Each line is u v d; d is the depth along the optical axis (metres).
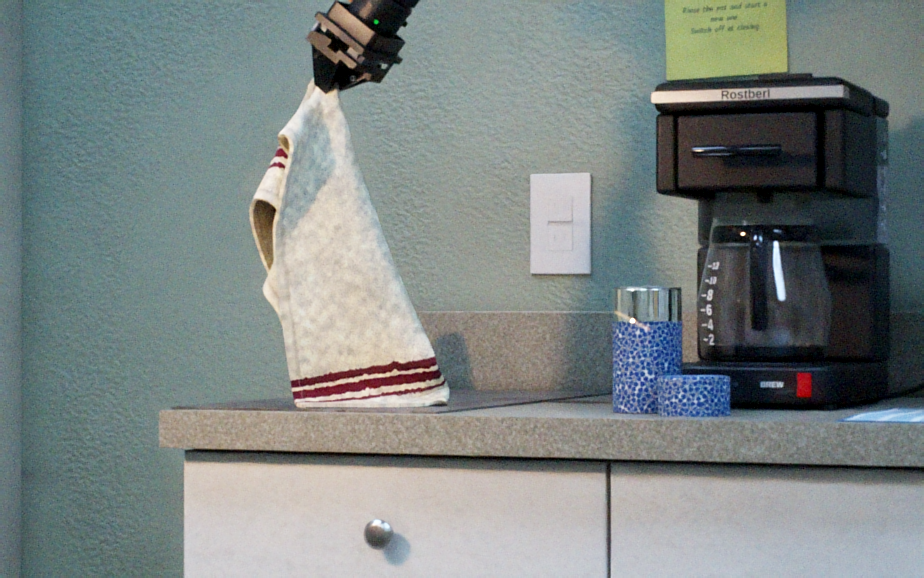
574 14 2.873
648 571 2.192
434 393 2.422
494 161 2.911
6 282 3.134
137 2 3.108
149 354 3.094
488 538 2.254
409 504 2.286
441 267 2.937
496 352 2.886
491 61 2.914
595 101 2.862
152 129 3.097
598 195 2.859
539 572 2.233
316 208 2.395
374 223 2.409
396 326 2.395
